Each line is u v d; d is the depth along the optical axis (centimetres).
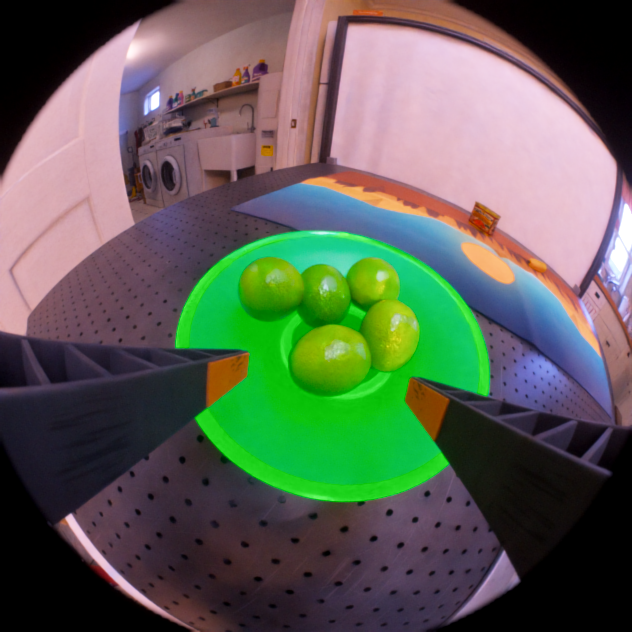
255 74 108.6
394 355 15.0
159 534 6.9
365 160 85.8
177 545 6.6
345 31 33.9
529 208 54.0
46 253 19.9
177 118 158.9
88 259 28.0
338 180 64.9
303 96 77.2
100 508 5.5
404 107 58.4
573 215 36.7
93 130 16.4
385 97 59.1
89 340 16.9
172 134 149.0
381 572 6.7
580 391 15.9
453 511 9.9
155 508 8.4
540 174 40.5
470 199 70.8
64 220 22.8
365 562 7.6
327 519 10.5
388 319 15.2
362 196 53.7
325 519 10.5
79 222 27.6
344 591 5.4
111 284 23.7
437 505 10.7
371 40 35.8
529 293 33.8
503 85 22.2
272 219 38.0
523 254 53.0
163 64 99.7
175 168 162.8
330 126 77.2
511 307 28.3
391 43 33.9
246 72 108.4
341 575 6.8
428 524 9.5
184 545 6.8
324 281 17.5
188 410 5.4
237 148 146.4
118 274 25.3
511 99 25.4
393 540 8.9
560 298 37.8
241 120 174.5
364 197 53.3
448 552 6.8
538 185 44.4
